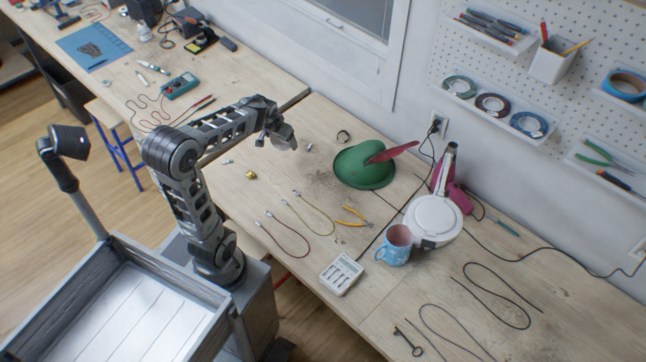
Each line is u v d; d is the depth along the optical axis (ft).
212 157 6.567
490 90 4.882
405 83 5.819
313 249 5.578
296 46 6.933
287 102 7.115
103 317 4.939
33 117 10.685
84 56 7.763
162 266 4.893
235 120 4.162
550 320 5.042
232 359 6.703
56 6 8.156
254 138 6.653
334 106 7.031
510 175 5.466
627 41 3.709
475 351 4.850
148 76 7.466
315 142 6.600
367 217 5.844
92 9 8.576
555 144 4.709
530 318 5.057
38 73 11.602
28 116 10.705
